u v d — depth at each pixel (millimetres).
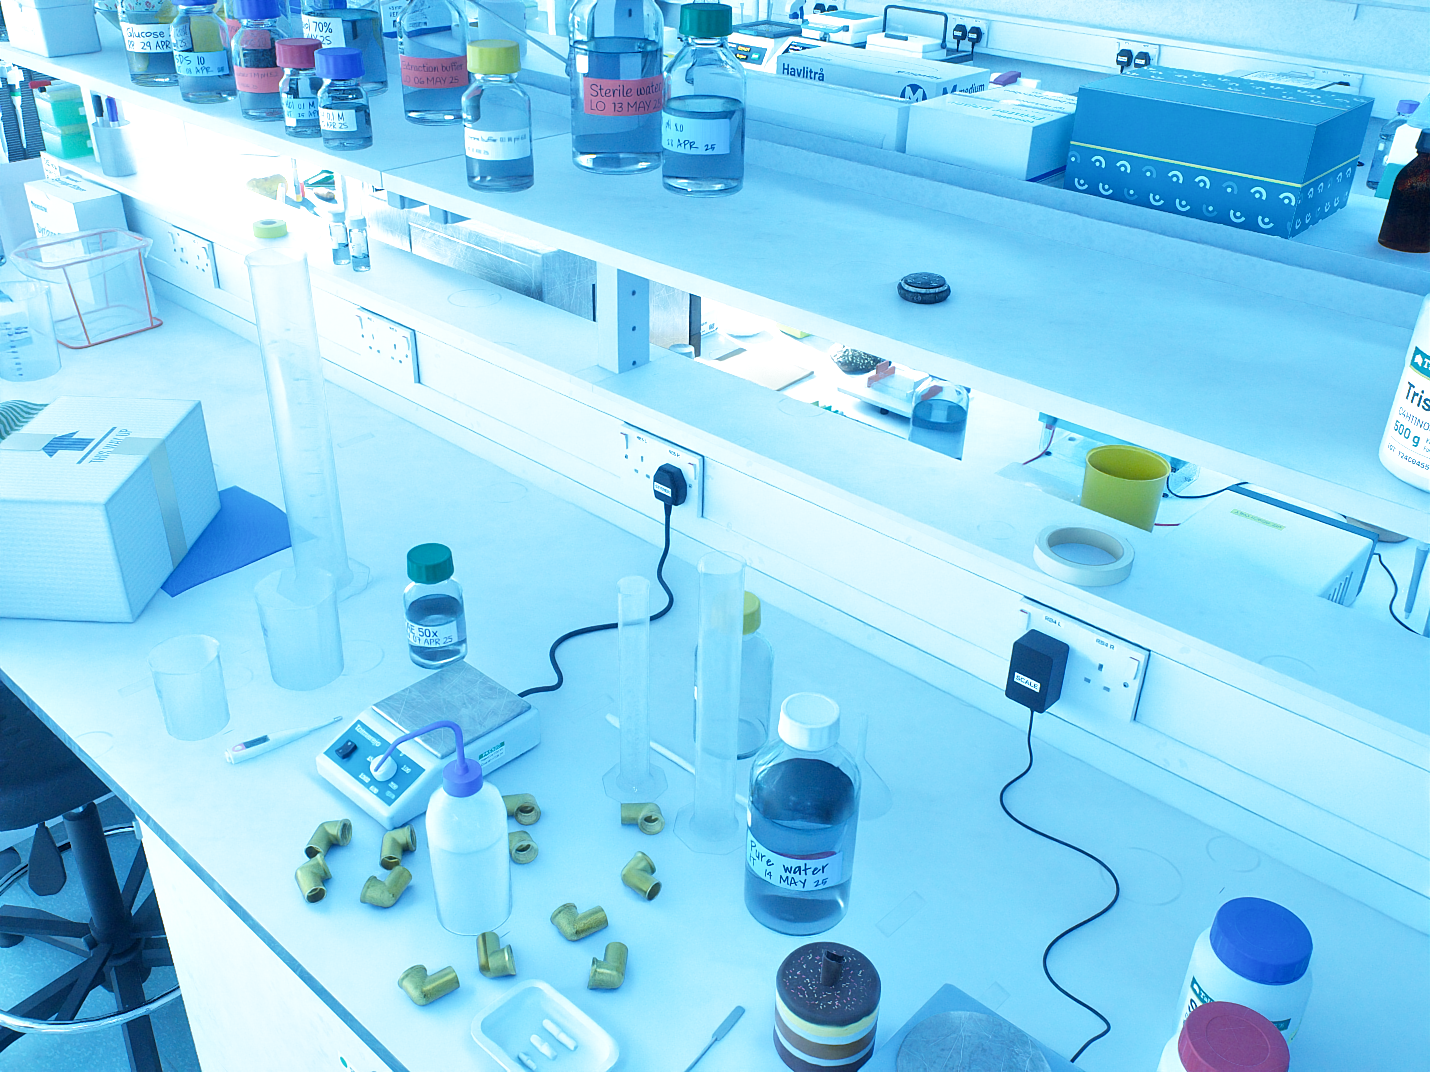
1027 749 1457
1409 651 1241
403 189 1400
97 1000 2241
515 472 2001
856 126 1528
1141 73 1412
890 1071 1037
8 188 2735
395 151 1493
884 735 1474
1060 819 1360
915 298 1085
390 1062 1102
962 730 1484
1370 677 1203
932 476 1534
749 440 1607
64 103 2671
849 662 1594
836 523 1572
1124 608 1297
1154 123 1311
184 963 1655
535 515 1895
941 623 1513
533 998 1137
